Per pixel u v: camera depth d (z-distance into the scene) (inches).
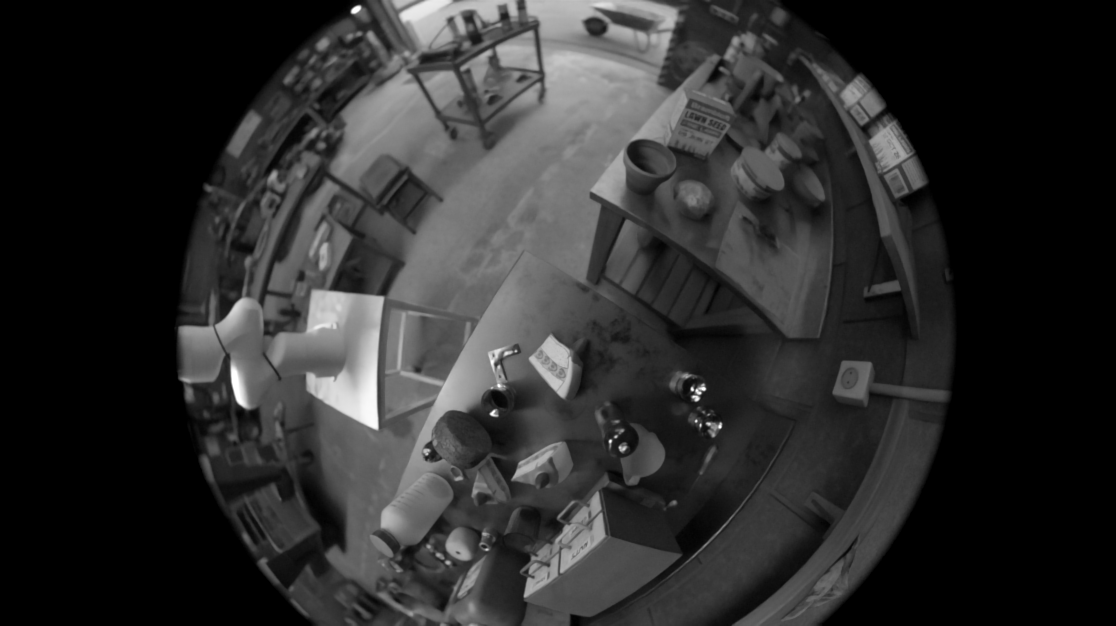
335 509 50.96
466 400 17.30
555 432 17.03
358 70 48.65
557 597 9.59
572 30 59.44
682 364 17.02
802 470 9.68
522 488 16.86
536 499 16.78
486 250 53.31
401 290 53.54
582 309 17.39
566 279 17.51
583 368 17.20
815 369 13.37
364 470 51.59
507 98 43.32
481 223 53.69
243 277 49.03
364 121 59.22
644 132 19.26
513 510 16.77
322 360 16.88
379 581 14.97
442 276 53.34
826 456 8.21
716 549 11.56
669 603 9.73
